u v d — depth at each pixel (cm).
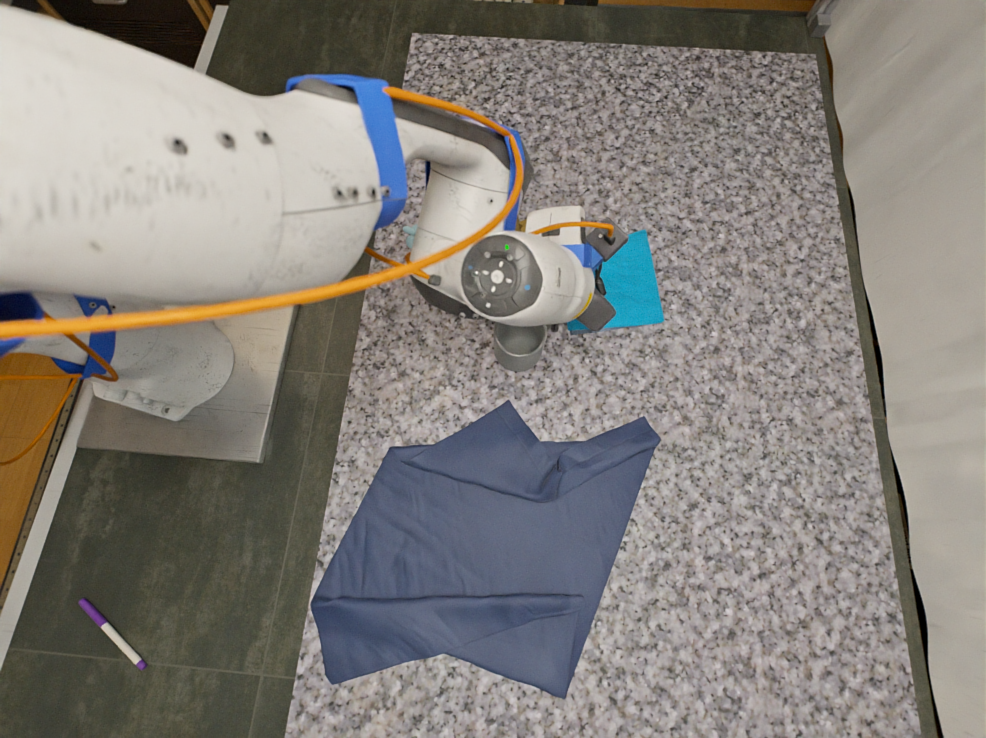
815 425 68.2
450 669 59.6
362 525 64.6
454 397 70.1
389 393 70.4
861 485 65.7
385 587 62.3
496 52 90.1
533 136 84.1
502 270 35.4
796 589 61.9
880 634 60.2
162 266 17.6
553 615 60.2
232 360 70.1
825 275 75.3
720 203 79.5
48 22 14.7
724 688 58.6
